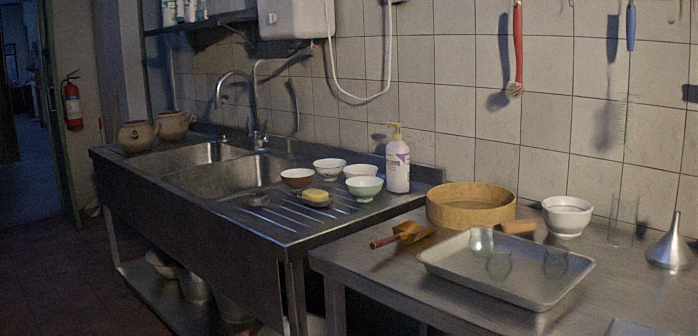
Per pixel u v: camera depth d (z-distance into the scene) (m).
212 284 1.590
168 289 2.414
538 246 1.031
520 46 1.207
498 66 1.339
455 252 1.090
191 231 1.623
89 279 2.959
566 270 0.971
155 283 2.478
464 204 1.408
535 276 0.959
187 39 2.704
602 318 0.791
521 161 1.350
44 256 3.307
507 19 1.281
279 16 1.722
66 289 2.823
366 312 2.019
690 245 1.020
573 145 1.220
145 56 3.760
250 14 2.174
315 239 1.247
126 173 2.031
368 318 2.018
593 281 0.921
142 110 3.802
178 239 1.733
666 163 1.037
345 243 1.187
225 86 2.483
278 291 1.271
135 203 2.039
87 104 4.223
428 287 0.958
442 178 1.559
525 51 1.265
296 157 2.053
